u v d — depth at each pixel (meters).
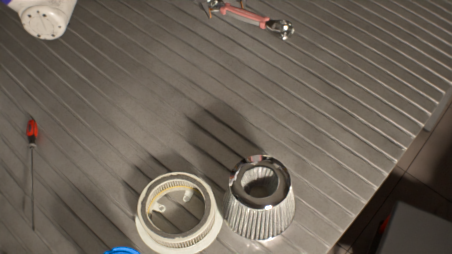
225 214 0.948
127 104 1.149
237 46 1.237
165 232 0.907
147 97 1.158
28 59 1.255
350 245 1.723
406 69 1.175
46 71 1.225
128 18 1.319
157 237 0.903
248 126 1.097
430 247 1.313
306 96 1.137
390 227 1.360
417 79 1.153
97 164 1.059
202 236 0.944
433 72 1.167
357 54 1.211
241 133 1.088
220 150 1.065
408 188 1.838
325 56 1.206
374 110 1.108
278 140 1.076
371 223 1.766
